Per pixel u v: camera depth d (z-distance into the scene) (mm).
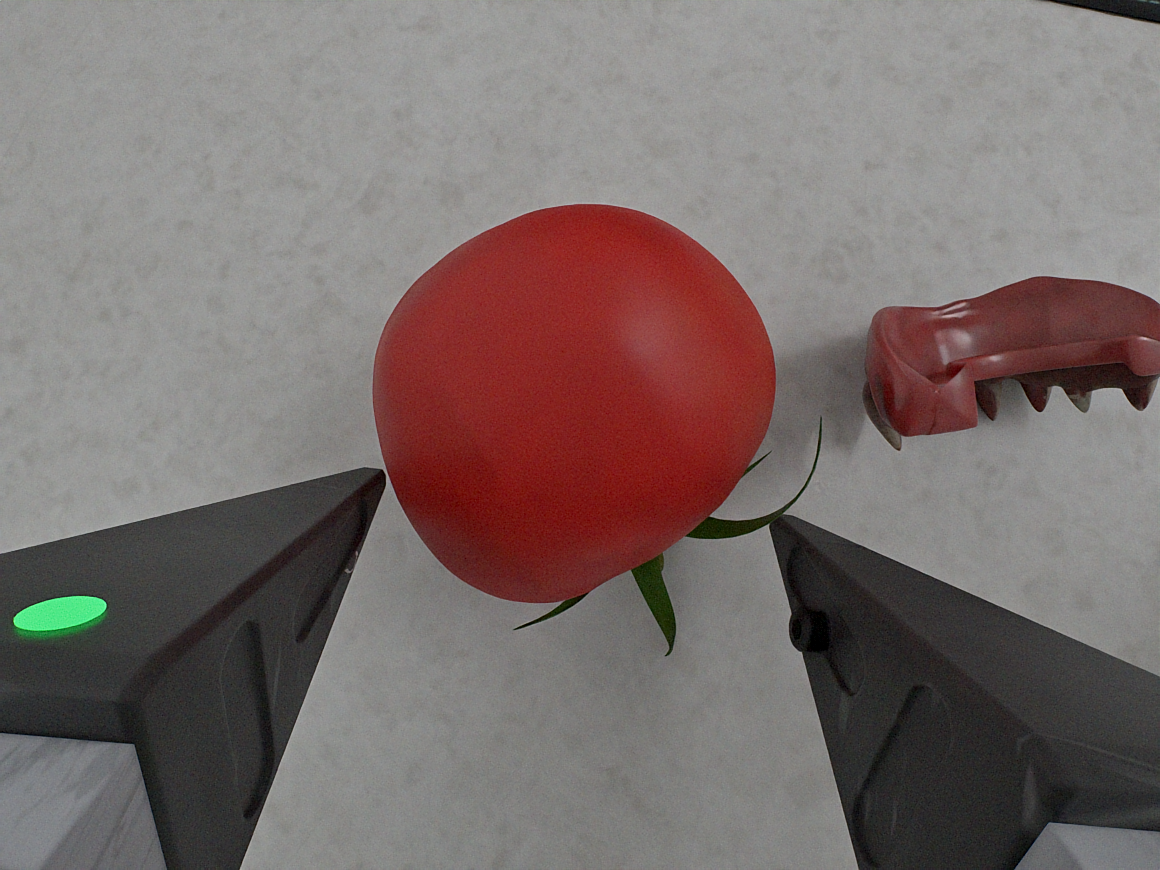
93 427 130
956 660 58
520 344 68
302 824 113
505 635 118
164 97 145
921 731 60
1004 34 141
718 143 138
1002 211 133
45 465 128
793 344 128
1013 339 117
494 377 68
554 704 116
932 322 119
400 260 135
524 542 72
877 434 124
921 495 121
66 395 131
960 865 52
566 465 69
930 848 56
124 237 138
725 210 135
